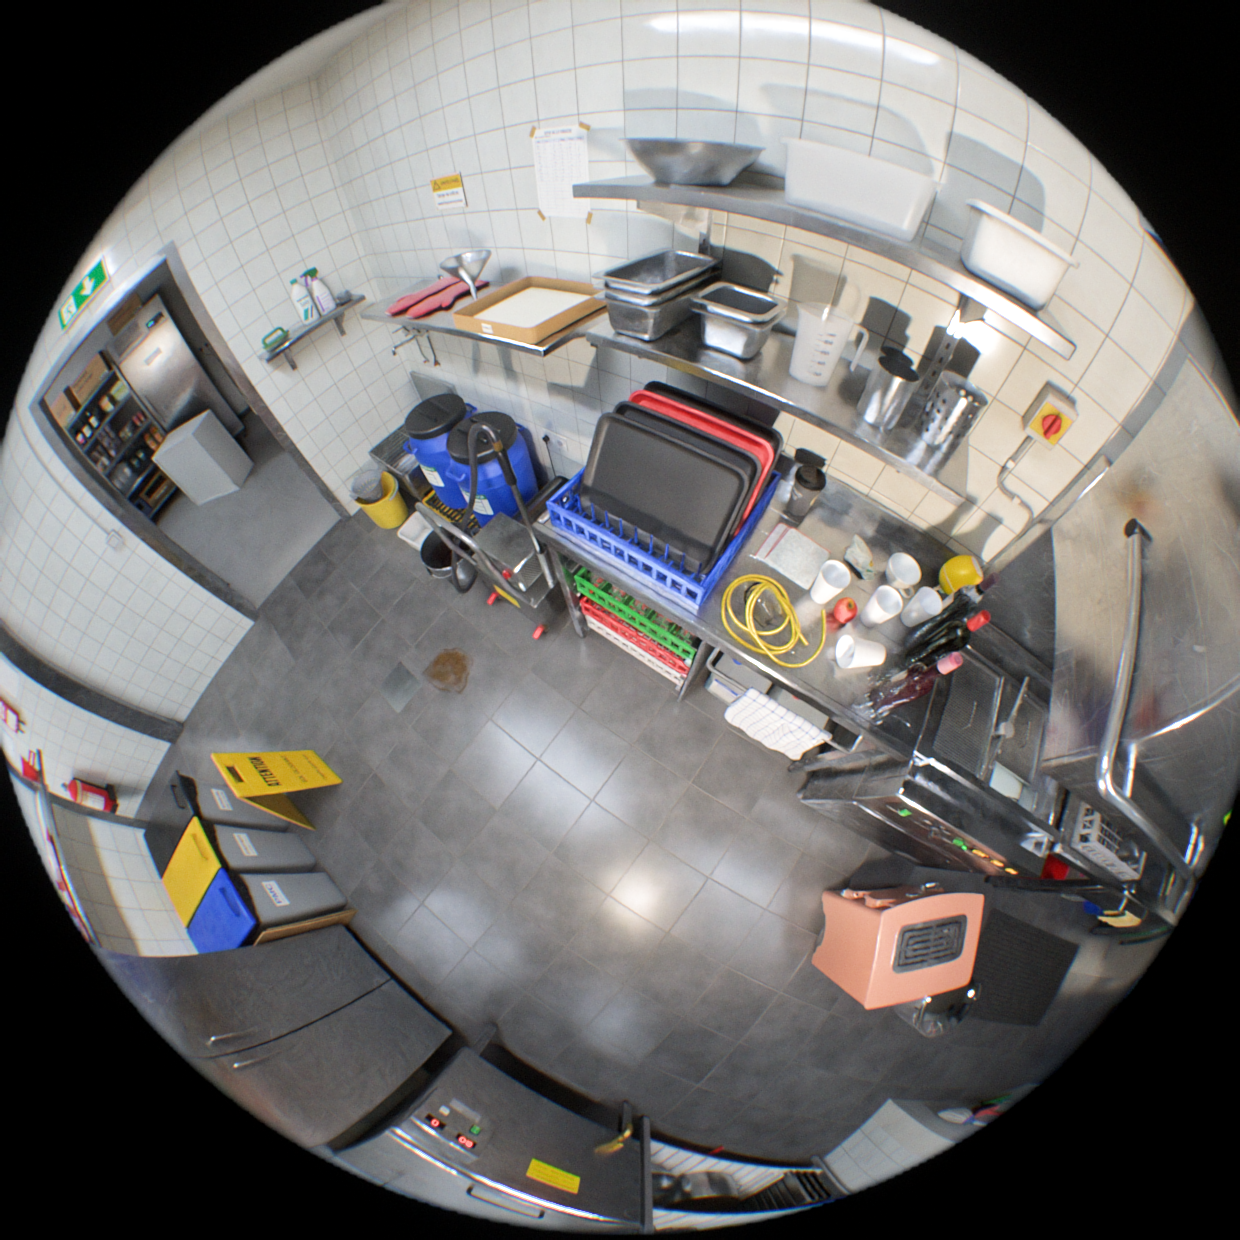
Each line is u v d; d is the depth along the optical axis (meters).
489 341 1.011
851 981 0.879
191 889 0.716
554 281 1.104
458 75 0.497
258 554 2.288
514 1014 1.102
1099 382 0.403
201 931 0.636
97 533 0.865
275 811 1.199
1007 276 0.305
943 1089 0.571
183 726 1.640
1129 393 0.351
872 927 0.923
